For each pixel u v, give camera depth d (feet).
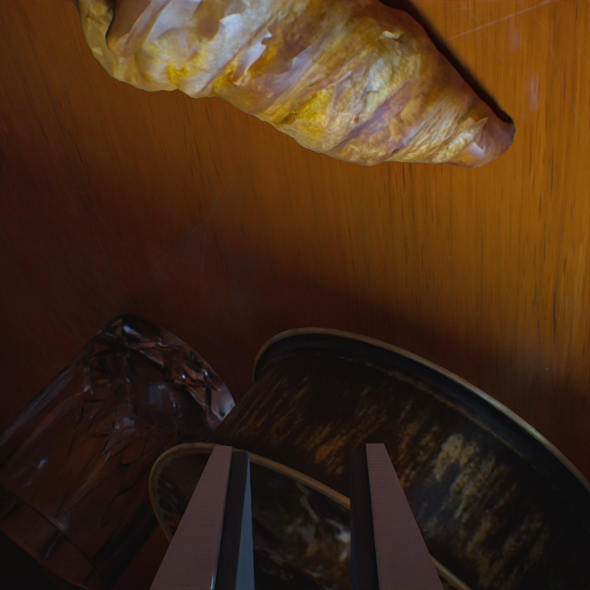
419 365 1.431
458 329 1.341
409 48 0.994
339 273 1.405
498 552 1.359
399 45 0.993
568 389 1.297
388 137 1.009
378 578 0.398
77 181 1.635
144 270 1.708
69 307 1.973
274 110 1.020
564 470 1.404
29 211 1.798
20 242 1.902
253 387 1.591
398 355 1.445
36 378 2.332
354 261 1.368
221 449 0.484
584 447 1.360
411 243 1.278
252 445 1.448
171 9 0.949
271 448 1.427
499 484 1.384
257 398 1.534
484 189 1.145
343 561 1.353
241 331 1.664
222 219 1.477
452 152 1.031
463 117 1.014
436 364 1.421
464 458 1.386
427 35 1.044
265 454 1.424
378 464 0.468
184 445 1.476
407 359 1.439
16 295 2.078
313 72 0.983
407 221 1.254
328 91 0.988
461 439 1.396
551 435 1.383
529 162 1.082
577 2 0.924
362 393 1.440
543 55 0.982
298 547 1.373
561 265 1.157
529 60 0.995
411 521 0.423
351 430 1.408
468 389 1.408
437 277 1.294
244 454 0.484
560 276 1.170
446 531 1.346
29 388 2.402
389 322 1.417
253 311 1.600
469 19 1.002
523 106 1.036
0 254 1.988
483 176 1.132
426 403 1.418
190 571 0.395
